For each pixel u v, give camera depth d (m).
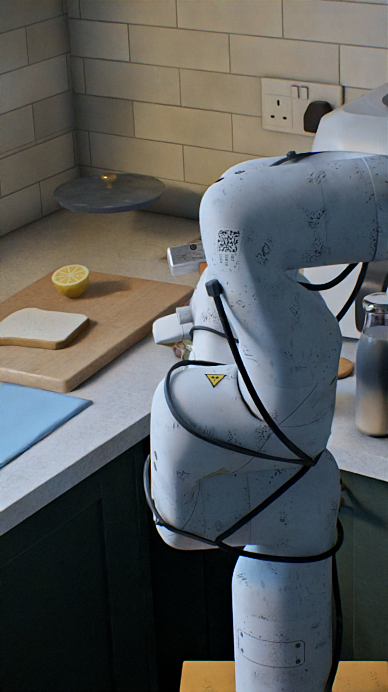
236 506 1.335
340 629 1.426
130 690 2.036
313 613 1.393
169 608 2.086
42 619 1.845
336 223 1.169
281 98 2.352
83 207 2.343
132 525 1.960
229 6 2.357
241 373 1.190
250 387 1.195
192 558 2.025
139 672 2.047
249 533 1.348
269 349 1.187
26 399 1.910
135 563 1.984
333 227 1.169
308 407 1.238
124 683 2.020
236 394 1.260
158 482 1.311
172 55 2.453
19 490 1.697
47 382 1.934
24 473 1.734
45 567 1.829
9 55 2.442
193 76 2.444
